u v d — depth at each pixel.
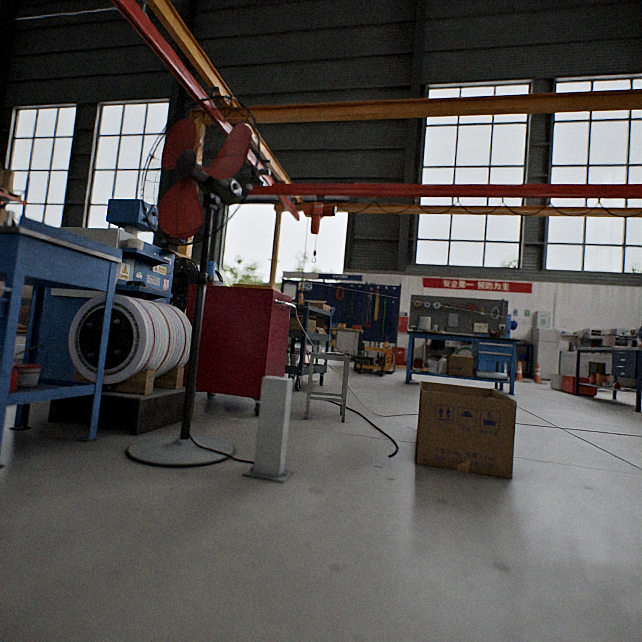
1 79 16.809
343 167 13.627
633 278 11.487
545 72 12.456
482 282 11.698
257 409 2.433
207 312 2.567
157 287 2.923
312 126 13.966
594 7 12.299
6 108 17.069
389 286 8.675
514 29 12.764
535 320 11.315
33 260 1.323
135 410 1.768
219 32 15.107
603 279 11.630
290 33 14.461
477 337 5.583
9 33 16.987
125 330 1.834
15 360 3.061
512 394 5.441
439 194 6.790
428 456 1.702
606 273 11.642
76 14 16.630
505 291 11.543
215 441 1.722
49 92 16.632
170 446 1.560
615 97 4.891
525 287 11.436
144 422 1.807
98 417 1.826
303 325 3.799
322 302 4.307
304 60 14.168
